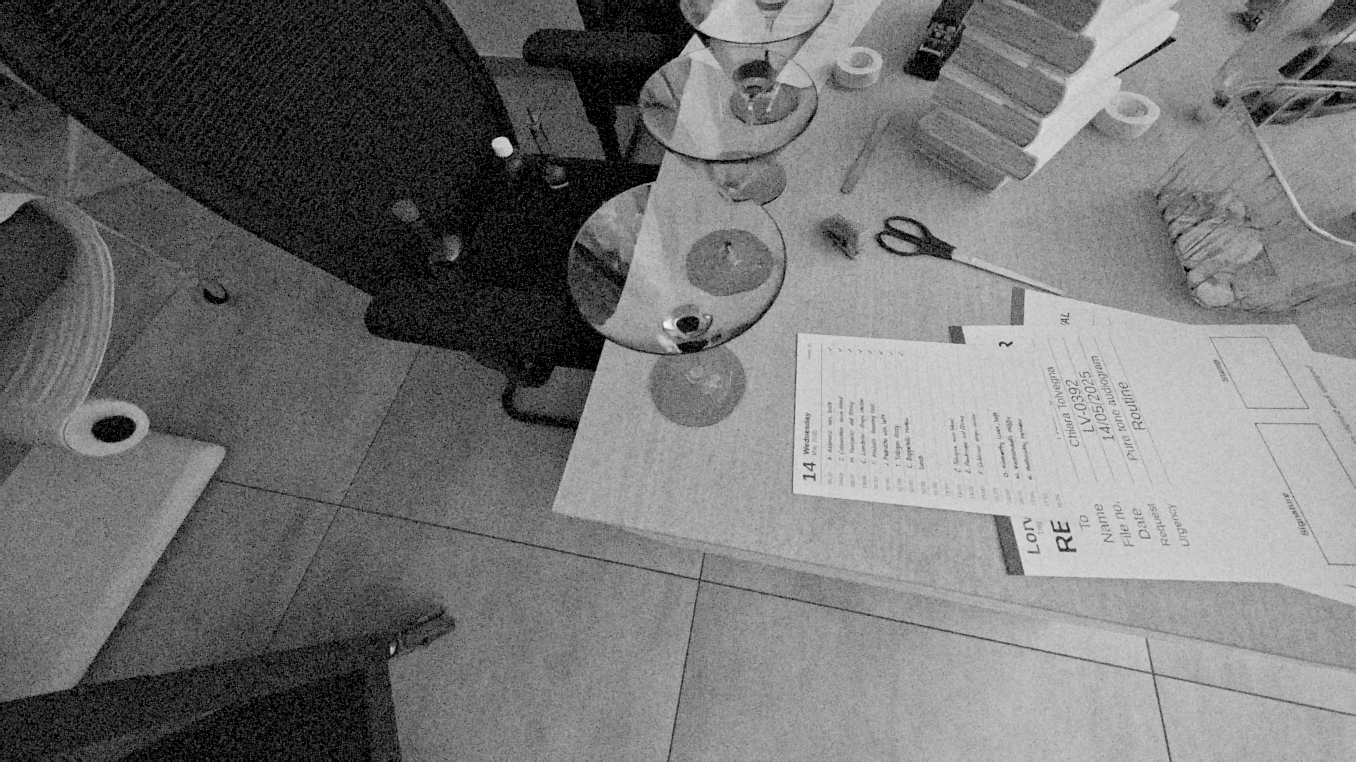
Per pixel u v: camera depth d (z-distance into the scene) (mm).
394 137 687
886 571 323
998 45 388
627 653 943
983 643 917
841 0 641
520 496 1097
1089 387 373
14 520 1065
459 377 1249
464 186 836
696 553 1020
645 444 374
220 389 1273
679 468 363
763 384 391
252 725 761
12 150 1805
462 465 1138
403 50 690
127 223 1587
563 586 1005
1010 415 365
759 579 990
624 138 1641
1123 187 466
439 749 889
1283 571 309
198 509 1126
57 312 910
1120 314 401
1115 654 897
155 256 1250
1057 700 871
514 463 1134
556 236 850
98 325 898
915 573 322
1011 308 411
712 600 977
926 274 432
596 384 400
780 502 348
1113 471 343
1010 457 351
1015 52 382
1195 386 368
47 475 1110
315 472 1151
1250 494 331
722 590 984
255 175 525
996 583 316
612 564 1019
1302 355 375
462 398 1220
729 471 360
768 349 406
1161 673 880
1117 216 450
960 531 332
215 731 760
